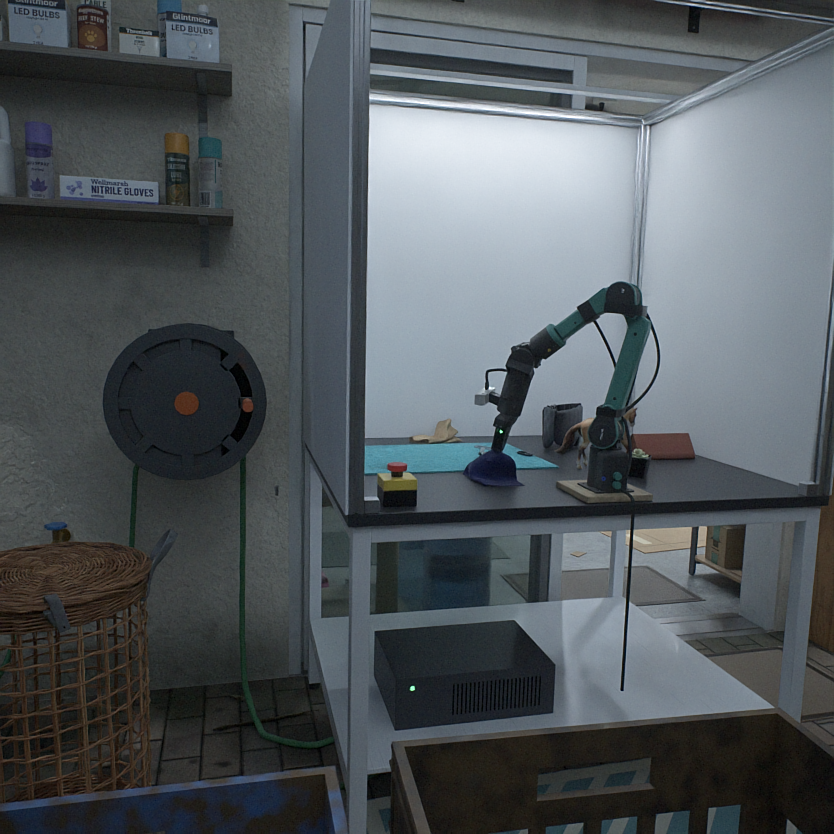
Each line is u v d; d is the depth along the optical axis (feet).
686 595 10.339
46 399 6.862
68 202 6.042
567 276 7.752
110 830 1.607
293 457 7.538
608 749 1.927
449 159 7.299
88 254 6.787
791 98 5.727
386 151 7.146
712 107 6.672
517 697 5.647
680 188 7.160
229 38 6.835
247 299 7.178
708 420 6.767
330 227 5.119
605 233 7.789
